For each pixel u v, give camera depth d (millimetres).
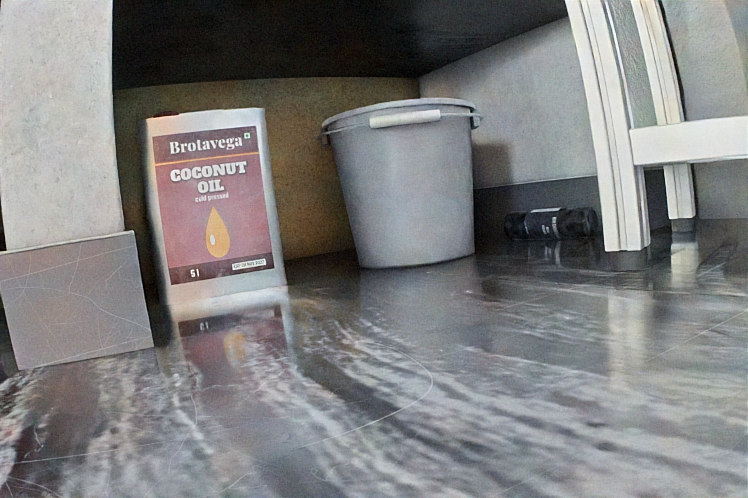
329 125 770
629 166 447
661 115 674
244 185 683
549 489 142
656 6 647
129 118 930
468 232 760
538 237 840
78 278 375
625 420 175
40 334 357
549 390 223
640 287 388
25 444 202
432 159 708
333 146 777
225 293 673
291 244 1098
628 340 268
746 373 181
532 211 849
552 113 904
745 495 104
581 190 864
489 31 903
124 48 705
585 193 857
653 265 468
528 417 199
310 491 163
